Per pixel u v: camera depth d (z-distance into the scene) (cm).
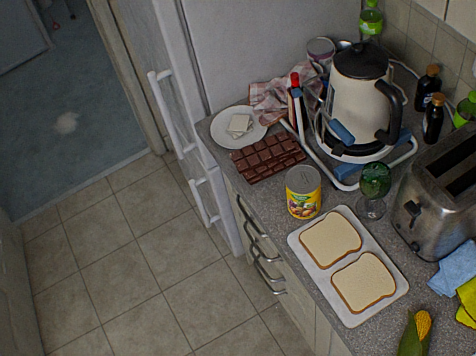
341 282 93.0
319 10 122.0
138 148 246.0
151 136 228.6
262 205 108.4
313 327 137.0
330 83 98.3
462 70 107.5
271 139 113.0
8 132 269.5
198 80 120.3
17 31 289.2
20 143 262.1
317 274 96.1
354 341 88.0
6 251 195.6
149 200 226.1
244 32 114.9
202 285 197.6
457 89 112.9
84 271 208.4
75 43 311.4
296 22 121.1
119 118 260.7
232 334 183.8
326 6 122.1
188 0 100.0
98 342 188.1
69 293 202.9
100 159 245.2
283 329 182.2
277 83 128.2
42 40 304.2
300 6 117.7
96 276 206.2
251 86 129.3
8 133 269.0
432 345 84.9
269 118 120.3
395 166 109.6
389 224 101.3
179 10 102.1
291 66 132.5
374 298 90.0
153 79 115.3
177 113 143.3
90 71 289.8
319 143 109.9
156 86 117.4
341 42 98.1
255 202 109.2
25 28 291.1
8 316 171.9
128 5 127.5
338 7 124.6
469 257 88.3
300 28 123.5
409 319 84.8
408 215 90.7
